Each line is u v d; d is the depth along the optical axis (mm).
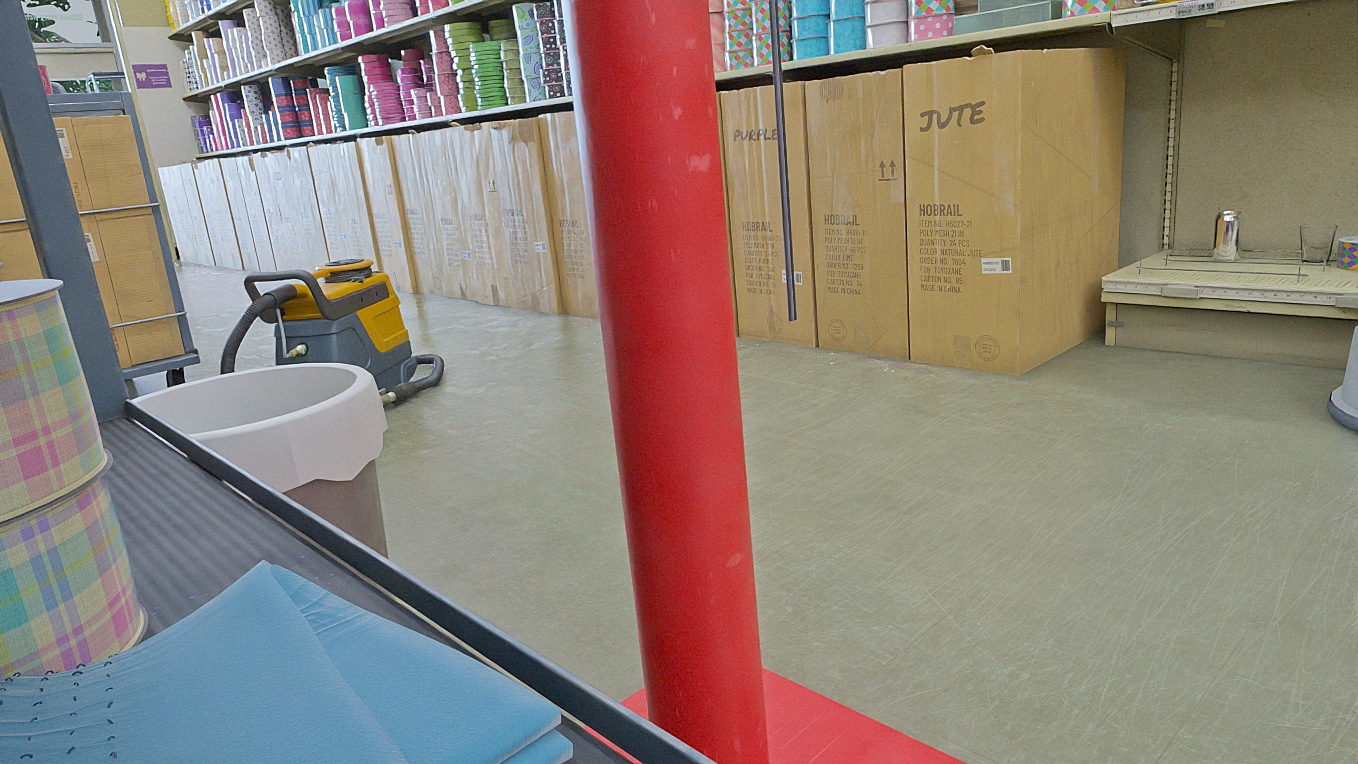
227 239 6300
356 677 260
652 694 733
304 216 5148
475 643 299
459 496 1766
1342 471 1499
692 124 602
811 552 1400
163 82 7267
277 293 2192
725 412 662
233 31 6280
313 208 5026
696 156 608
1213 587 1196
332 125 5738
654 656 715
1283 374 2005
